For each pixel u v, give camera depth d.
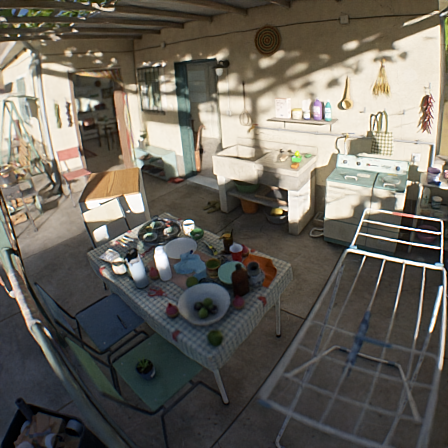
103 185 2.522
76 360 1.196
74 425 0.545
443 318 0.770
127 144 4.843
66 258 2.305
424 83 2.328
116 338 1.124
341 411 0.965
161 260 1.286
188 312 1.089
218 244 1.681
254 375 1.272
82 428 0.558
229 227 3.091
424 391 0.957
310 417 0.954
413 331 1.434
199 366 1.016
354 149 2.851
